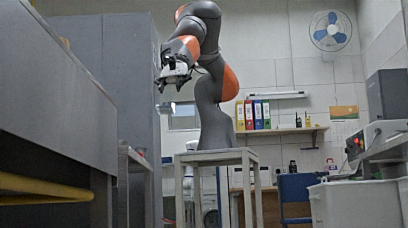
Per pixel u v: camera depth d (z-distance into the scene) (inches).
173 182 337.85
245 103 194.35
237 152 95.74
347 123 201.62
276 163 199.20
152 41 127.85
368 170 120.45
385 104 157.99
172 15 212.31
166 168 339.86
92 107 34.62
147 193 112.76
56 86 26.70
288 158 199.48
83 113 32.09
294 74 205.32
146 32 124.11
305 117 197.03
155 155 121.86
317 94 204.26
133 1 213.94
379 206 102.72
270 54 208.00
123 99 120.93
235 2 212.81
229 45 209.16
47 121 24.95
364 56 202.96
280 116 202.86
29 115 22.51
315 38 200.07
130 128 119.51
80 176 42.30
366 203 102.76
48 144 24.93
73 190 33.96
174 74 77.04
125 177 82.59
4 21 20.24
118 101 120.86
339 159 198.94
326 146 200.06
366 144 127.01
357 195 103.01
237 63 207.57
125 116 120.10
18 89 21.37
